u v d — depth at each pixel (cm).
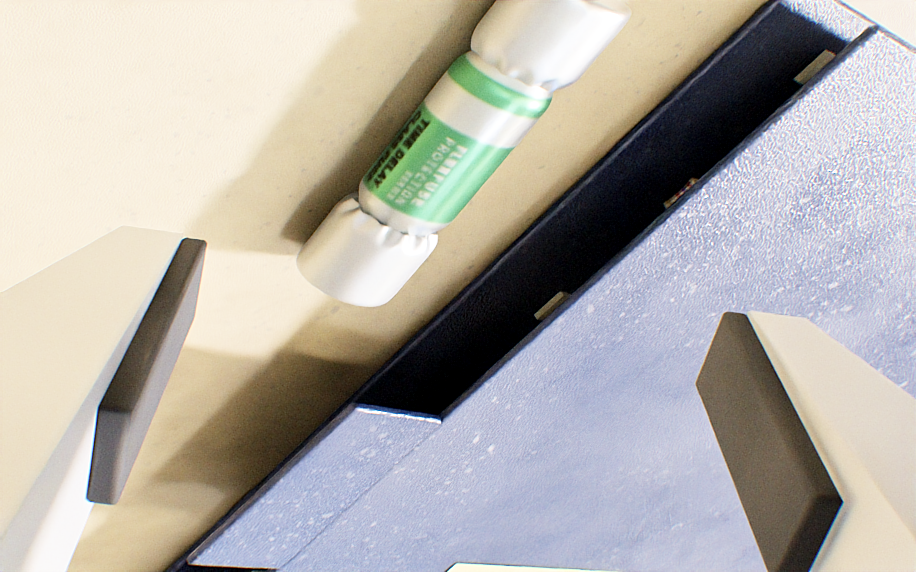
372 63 16.1
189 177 16.3
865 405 10.0
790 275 20.4
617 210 19.9
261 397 20.3
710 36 18.1
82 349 8.7
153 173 16.0
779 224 19.2
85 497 9.0
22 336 8.8
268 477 21.7
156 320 9.9
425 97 16.9
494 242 19.6
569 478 22.6
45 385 8.1
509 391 19.8
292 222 17.6
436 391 21.6
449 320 20.3
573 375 20.1
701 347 21.0
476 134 16.0
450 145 16.1
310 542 20.9
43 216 15.9
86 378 8.3
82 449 8.4
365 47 15.9
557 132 18.3
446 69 16.6
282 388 20.3
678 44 17.9
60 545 8.4
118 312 9.5
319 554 21.2
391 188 16.5
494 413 20.1
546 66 15.4
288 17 15.1
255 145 16.3
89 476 8.9
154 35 14.6
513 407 20.2
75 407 7.9
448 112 15.9
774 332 11.3
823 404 9.8
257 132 16.2
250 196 17.0
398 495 20.8
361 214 16.8
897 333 23.3
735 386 11.1
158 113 15.4
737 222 18.8
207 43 14.9
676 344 20.6
